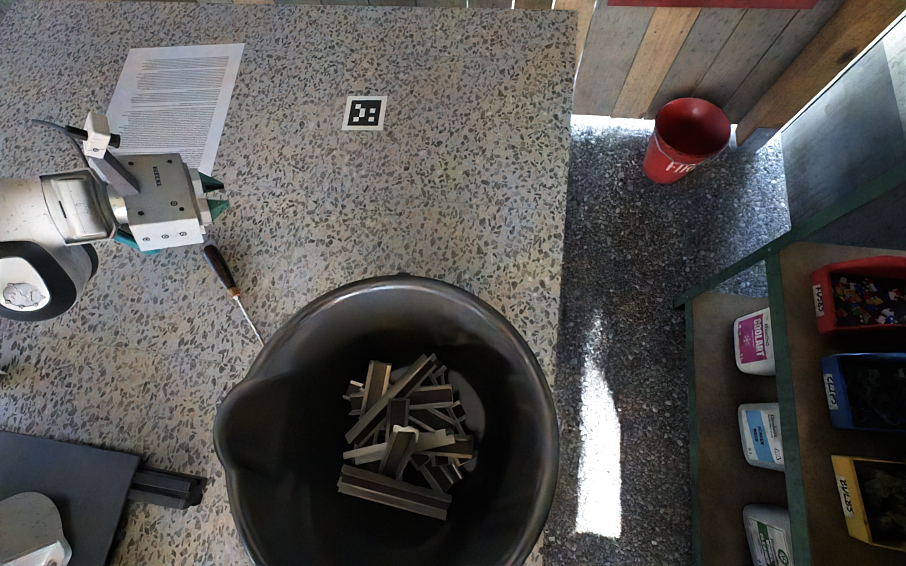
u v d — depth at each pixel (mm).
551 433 380
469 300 427
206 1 1449
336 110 832
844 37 1154
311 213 761
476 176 753
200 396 672
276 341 433
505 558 355
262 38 915
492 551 381
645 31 1333
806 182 1487
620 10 1269
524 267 690
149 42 945
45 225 468
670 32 1315
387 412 509
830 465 811
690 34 1312
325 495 500
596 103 1646
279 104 851
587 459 1364
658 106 1616
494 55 838
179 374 687
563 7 1285
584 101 1645
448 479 548
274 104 852
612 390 1424
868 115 1256
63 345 724
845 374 841
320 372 523
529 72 816
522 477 422
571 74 805
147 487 602
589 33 1358
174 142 844
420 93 825
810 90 1335
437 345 612
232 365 683
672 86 1515
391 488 520
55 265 485
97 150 443
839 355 819
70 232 481
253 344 692
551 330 652
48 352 722
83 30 979
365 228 741
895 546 706
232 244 756
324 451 546
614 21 1306
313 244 741
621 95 1589
